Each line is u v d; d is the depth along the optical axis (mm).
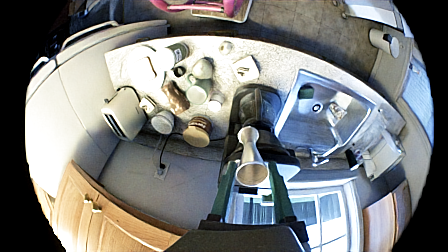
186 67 453
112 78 495
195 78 457
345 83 381
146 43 376
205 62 389
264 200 567
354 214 421
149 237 181
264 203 554
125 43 538
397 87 417
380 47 460
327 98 631
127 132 515
